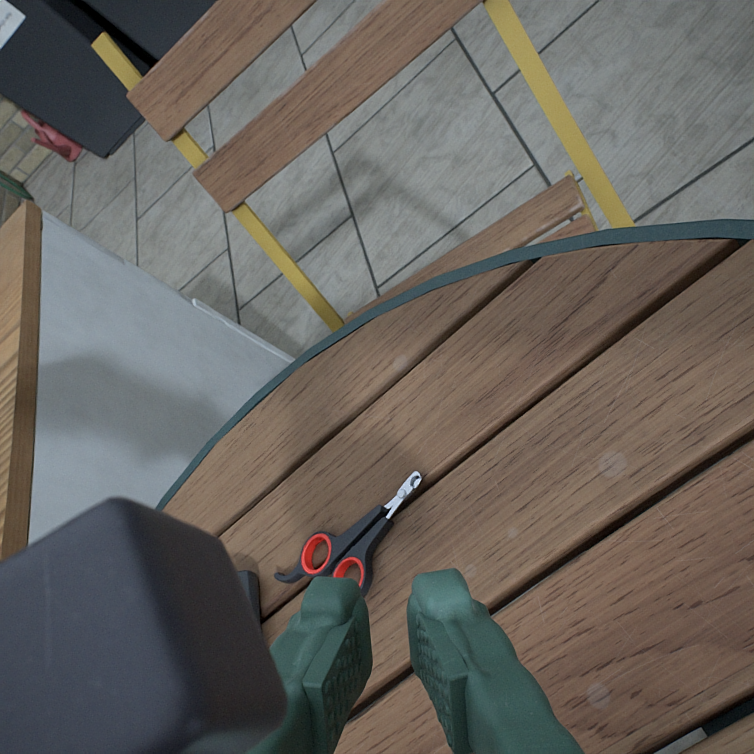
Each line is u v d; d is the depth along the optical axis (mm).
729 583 295
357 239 1819
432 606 192
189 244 2422
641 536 323
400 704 365
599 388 366
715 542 304
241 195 889
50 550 65
